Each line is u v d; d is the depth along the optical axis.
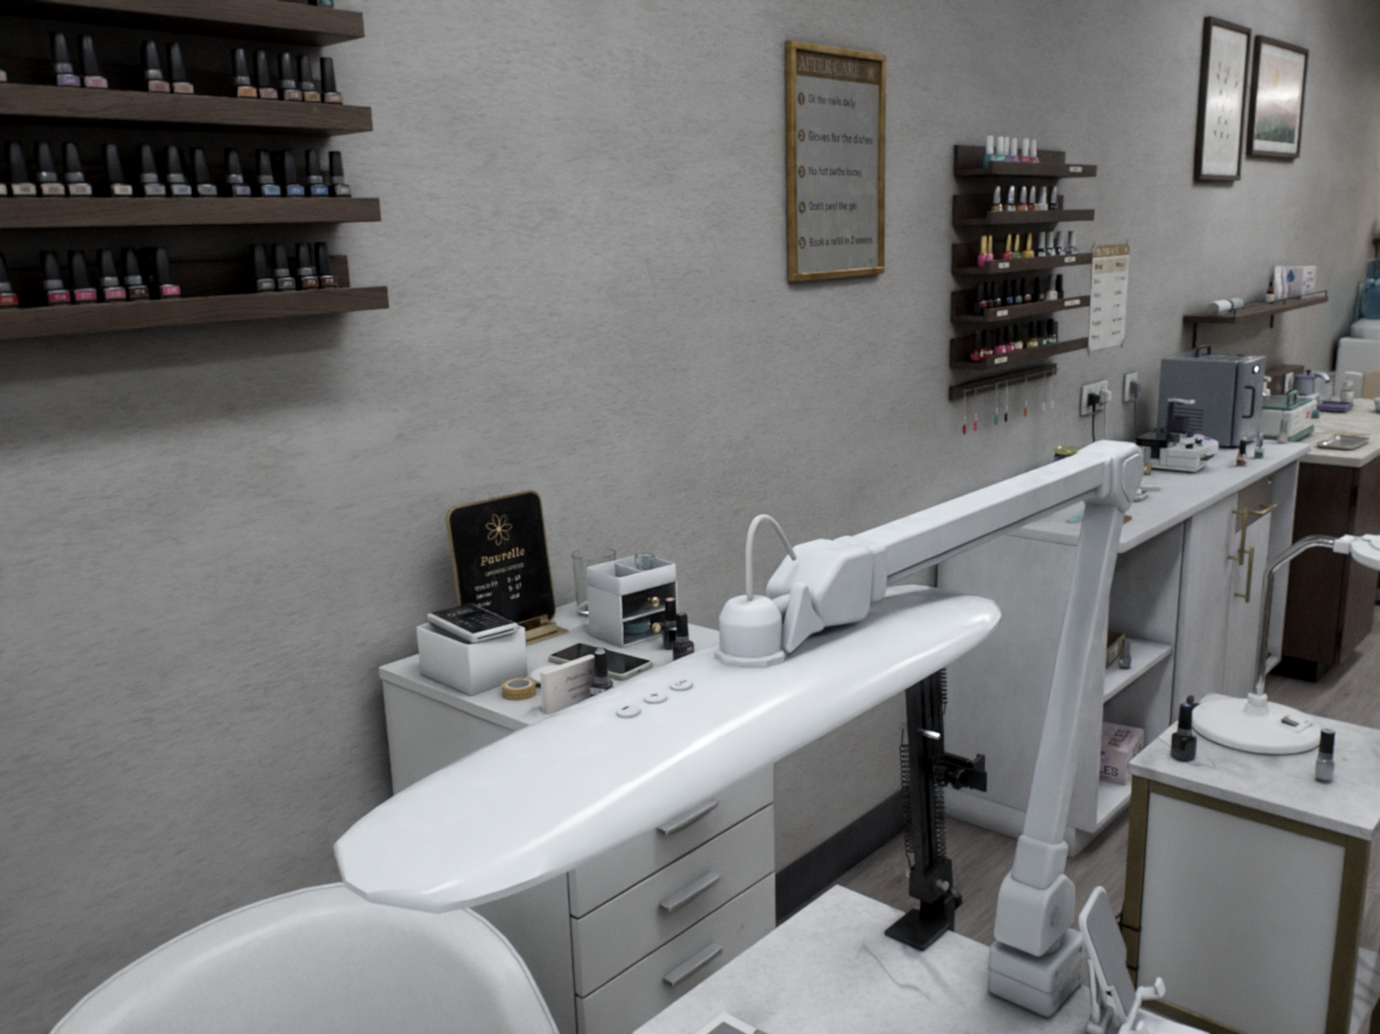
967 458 3.003
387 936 1.313
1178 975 1.584
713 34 2.099
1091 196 3.332
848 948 1.179
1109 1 3.250
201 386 1.492
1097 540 1.064
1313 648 3.829
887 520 2.757
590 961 1.544
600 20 1.899
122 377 1.418
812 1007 1.091
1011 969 1.078
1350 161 5.243
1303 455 3.725
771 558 2.439
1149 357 3.813
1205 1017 1.570
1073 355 3.386
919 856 1.181
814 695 0.671
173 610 1.504
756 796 1.772
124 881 1.505
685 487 2.208
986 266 2.755
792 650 0.700
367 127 1.505
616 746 0.597
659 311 2.092
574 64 1.872
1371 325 5.327
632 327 2.048
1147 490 3.099
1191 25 3.699
